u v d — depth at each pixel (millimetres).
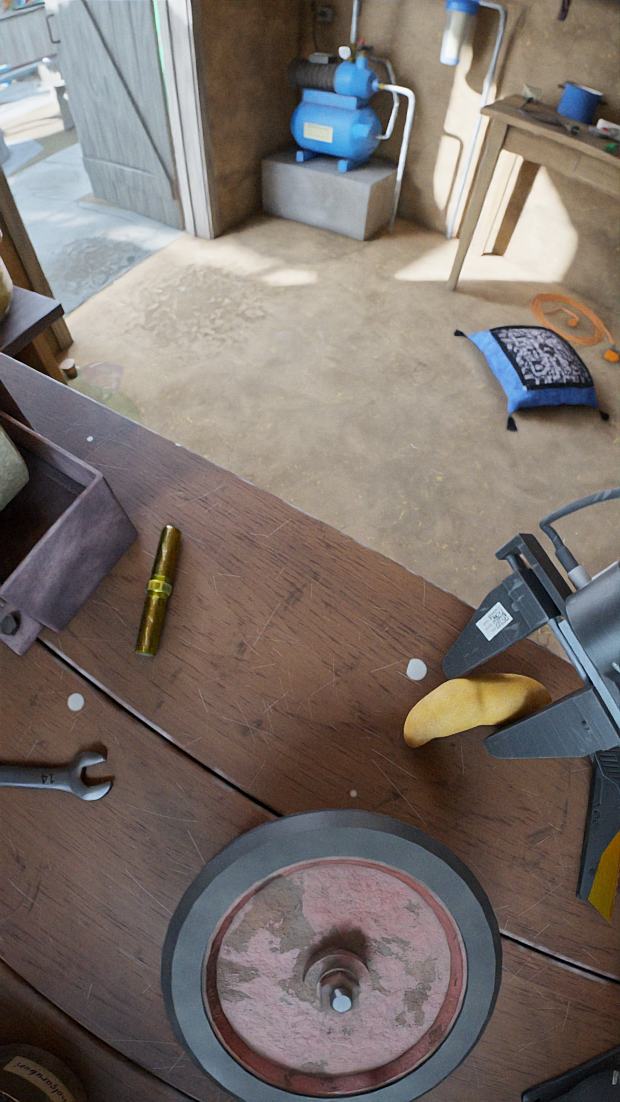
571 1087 181
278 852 192
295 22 1412
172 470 377
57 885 242
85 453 382
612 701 214
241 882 185
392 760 287
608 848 253
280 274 1848
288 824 201
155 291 1783
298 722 296
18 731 283
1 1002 201
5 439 217
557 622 251
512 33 1139
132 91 1432
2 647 307
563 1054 196
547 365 1484
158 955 228
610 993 213
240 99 1533
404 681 310
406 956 179
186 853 257
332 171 1794
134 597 328
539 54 1162
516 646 322
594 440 1511
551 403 1525
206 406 1495
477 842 264
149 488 368
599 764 274
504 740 261
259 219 2084
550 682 311
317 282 1828
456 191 1873
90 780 273
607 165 1092
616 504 1395
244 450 1420
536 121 1112
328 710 300
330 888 193
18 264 1242
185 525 355
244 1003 167
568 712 232
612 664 205
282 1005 167
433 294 1831
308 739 291
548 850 261
